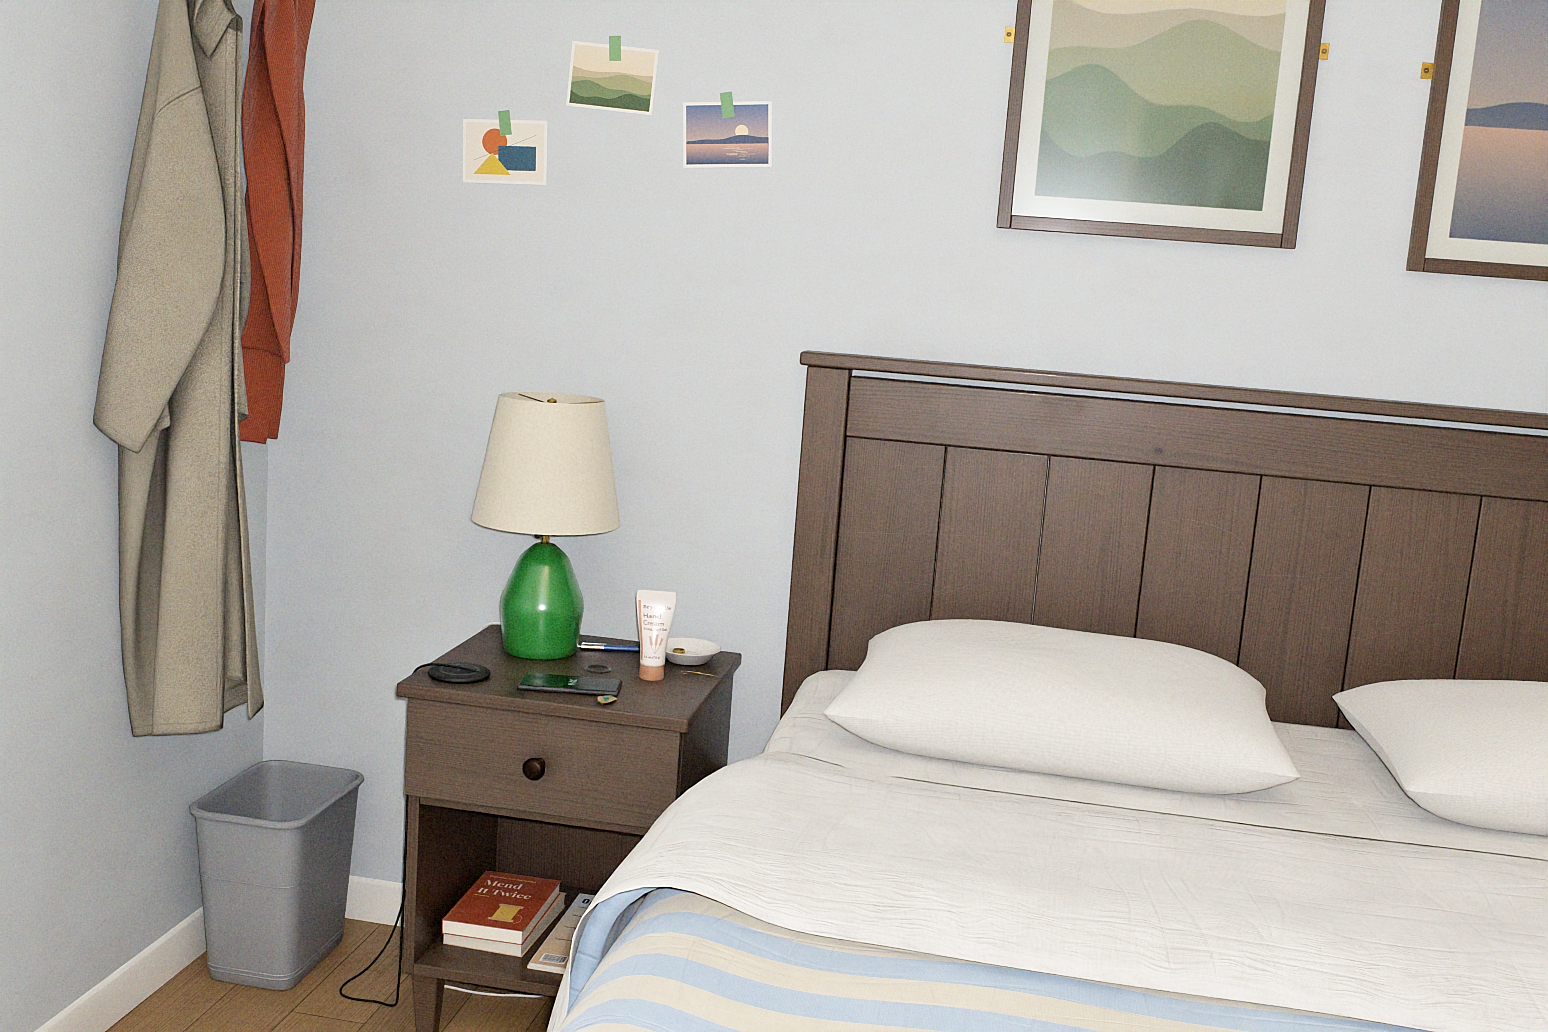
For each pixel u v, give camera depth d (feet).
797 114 7.958
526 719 7.296
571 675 7.696
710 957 4.460
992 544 7.953
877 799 5.578
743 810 5.296
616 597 8.537
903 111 7.861
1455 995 4.401
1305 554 7.682
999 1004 4.350
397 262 8.464
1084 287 7.837
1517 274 7.390
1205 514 7.739
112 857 7.603
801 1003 4.263
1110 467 7.787
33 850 6.959
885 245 7.981
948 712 6.506
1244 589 7.762
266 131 7.818
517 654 7.948
